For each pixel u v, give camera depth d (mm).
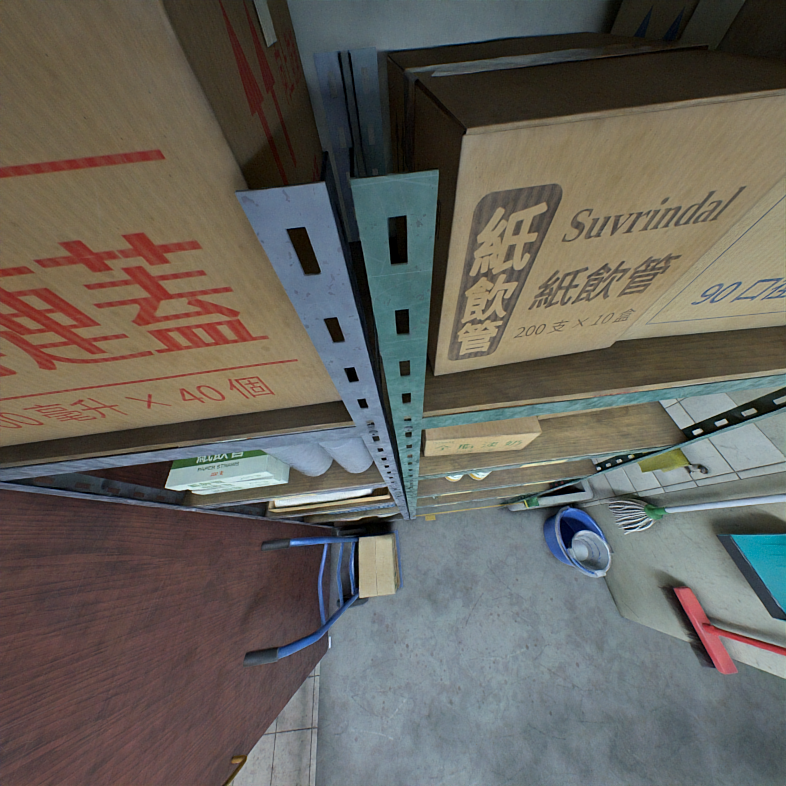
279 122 178
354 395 228
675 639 1427
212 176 113
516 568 1637
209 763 634
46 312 158
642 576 1312
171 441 284
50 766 376
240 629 796
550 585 1583
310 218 103
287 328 194
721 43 199
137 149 103
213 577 716
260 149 136
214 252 141
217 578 730
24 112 92
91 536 456
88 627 437
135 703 492
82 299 154
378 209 103
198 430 290
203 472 522
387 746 1282
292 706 1372
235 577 802
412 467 485
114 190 113
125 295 155
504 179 143
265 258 147
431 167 180
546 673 1385
